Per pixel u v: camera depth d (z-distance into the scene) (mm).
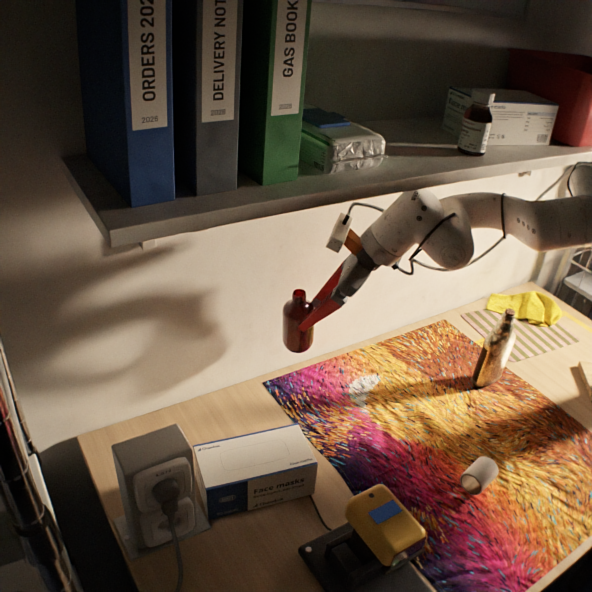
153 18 530
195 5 549
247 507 913
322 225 1097
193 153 644
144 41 538
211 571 821
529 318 1452
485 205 924
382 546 695
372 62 955
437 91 1071
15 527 363
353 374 1237
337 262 1174
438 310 1476
